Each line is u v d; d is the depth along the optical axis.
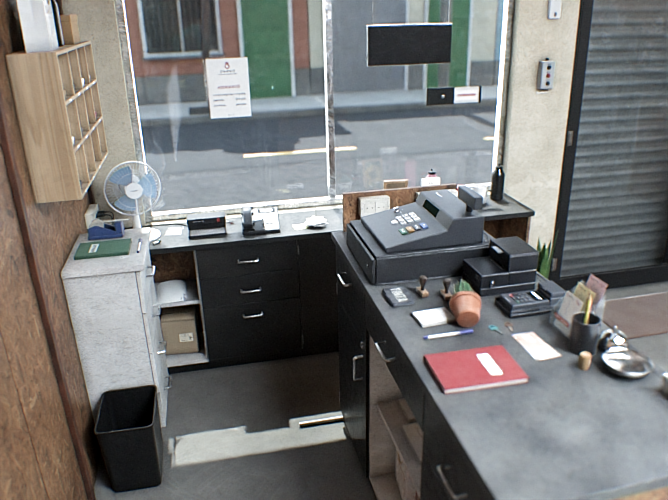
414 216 2.111
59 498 1.951
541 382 1.443
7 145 1.770
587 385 1.426
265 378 3.134
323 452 2.604
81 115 2.308
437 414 1.383
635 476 1.145
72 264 2.360
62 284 2.309
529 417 1.323
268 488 2.413
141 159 3.072
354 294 2.199
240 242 2.918
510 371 1.466
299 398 2.968
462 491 1.320
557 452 1.216
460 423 1.312
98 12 2.719
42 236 2.105
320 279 3.105
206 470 2.515
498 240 1.940
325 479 2.453
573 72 3.334
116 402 2.538
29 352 1.829
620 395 1.385
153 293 2.761
